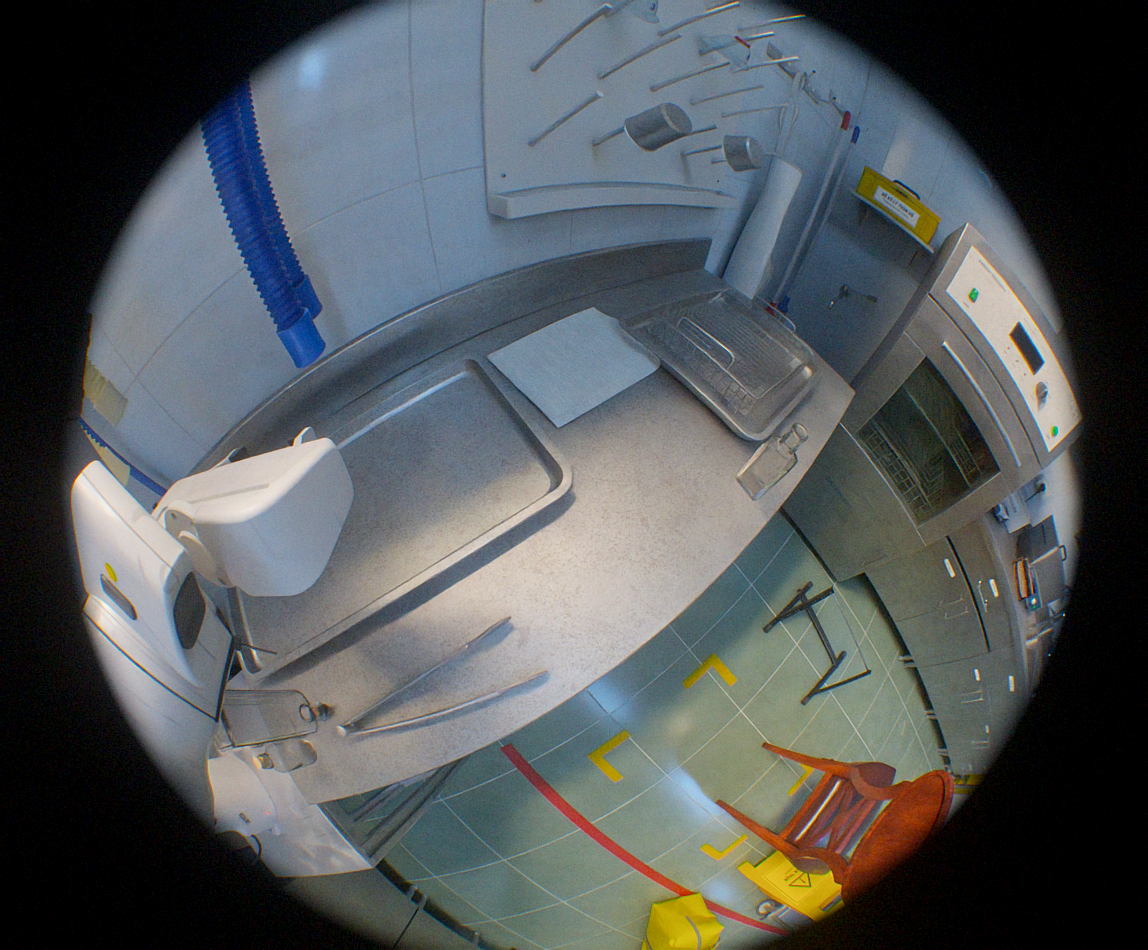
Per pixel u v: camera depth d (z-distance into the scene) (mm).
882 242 678
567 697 280
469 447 414
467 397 455
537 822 684
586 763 845
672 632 1118
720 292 635
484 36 95
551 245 480
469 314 485
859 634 1052
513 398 423
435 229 339
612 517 382
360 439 412
